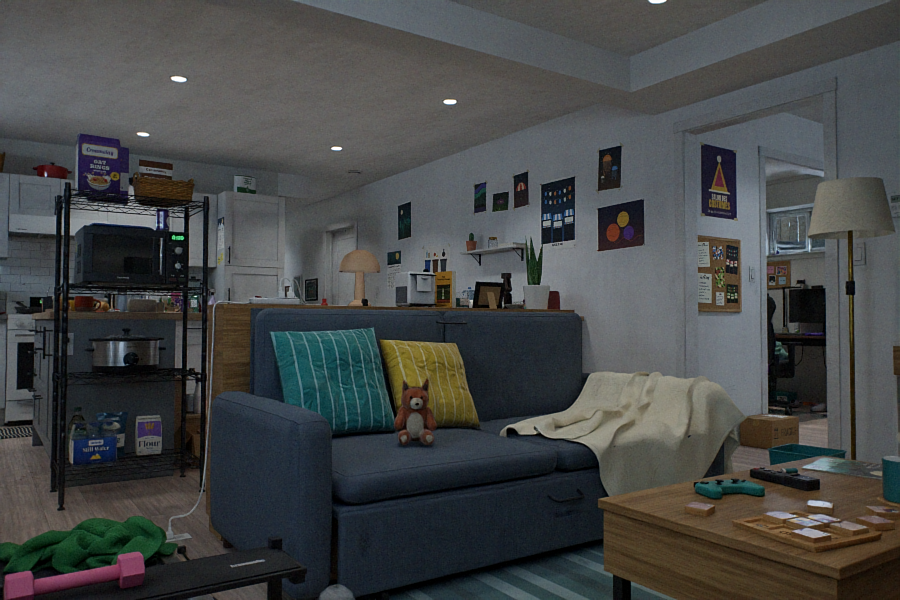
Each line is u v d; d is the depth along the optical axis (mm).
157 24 3843
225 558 1411
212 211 6906
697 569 1455
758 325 5141
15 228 5861
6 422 5692
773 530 1404
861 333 3609
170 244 3507
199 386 4644
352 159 7008
